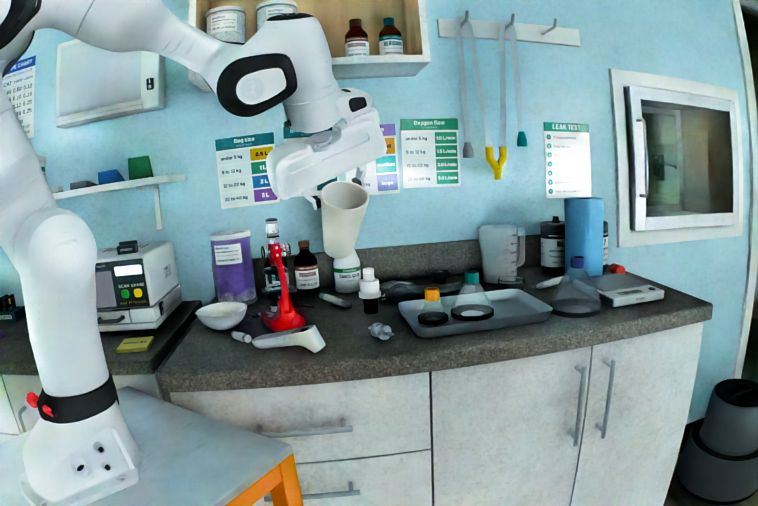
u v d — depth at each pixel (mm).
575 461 983
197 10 1046
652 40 1394
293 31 601
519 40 1327
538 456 963
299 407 868
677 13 1386
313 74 645
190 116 1264
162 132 1261
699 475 1376
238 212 1335
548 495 992
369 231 1394
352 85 1310
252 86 606
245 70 591
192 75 1060
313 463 895
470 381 903
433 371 888
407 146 1357
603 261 1297
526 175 1423
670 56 1414
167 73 1229
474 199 1416
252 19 1227
